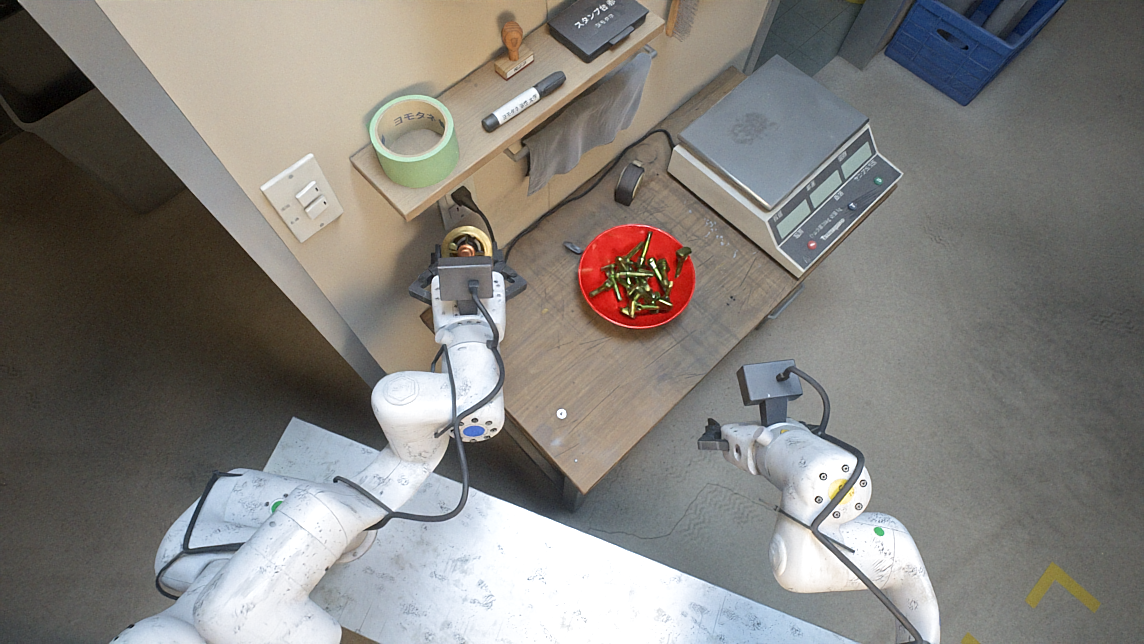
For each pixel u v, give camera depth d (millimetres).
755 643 1113
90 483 1810
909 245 2098
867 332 1977
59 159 2257
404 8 674
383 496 760
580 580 1155
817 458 641
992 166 2220
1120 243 2096
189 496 1794
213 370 1942
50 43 1960
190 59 548
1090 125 2287
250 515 905
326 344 1973
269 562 626
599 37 814
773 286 1213
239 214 700
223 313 2017
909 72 2390
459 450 706
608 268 1177
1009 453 1827
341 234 866
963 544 1731
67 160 2255
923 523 1753
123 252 2106
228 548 793
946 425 1860
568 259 1239
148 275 2072
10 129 2105
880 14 2197
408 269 1058
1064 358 1940
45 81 2019
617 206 1286
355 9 631
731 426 849
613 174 1317
